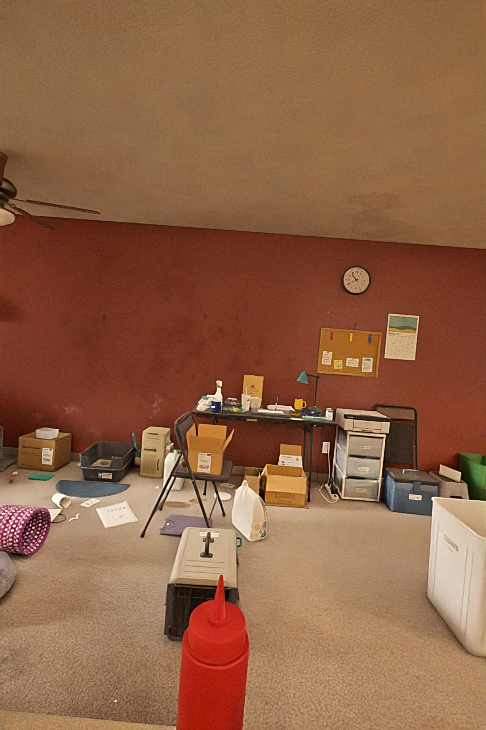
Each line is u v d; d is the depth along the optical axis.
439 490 3.185
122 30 1.288
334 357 3.462
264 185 2.431
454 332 3.441
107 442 3.512
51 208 3.220
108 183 2.595
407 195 2.412
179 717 0.265
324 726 1.220
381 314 3.445
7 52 1.433
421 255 3.412
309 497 3.023
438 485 2.918
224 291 3.460
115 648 1.461
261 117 1.714
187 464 2.210
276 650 1.512
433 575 1.874
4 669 1.334
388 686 1.387
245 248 3.437
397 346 3.451
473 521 1.937
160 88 1.570
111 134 1.959
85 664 1.380
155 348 3.498
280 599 1.822
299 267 3.437
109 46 1.364
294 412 3.204
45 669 1.347
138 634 1.538
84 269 3.473
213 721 0.251
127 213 3.195
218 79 1.490
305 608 1.772
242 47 1.320
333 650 1.535
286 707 1.275
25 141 2.103
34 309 3.500
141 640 1.509
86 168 2.386
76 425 3.549
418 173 2.116
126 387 3.522
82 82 1.571
